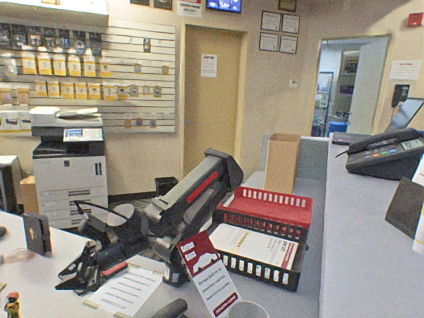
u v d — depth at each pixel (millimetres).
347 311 302
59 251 849
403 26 3221
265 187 1404
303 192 1426
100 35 2779
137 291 699
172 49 3231
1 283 699
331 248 422
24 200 2578
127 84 3150
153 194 3624
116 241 599
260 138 4011
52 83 2794
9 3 2403
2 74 2710
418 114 3994
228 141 3984
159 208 644
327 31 3702
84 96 2944
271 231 975
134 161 3424
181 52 3284
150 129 3376
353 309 305
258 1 3480
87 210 2724
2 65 2702
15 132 2872
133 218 567
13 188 2936
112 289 702
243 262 815
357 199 620
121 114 3209
